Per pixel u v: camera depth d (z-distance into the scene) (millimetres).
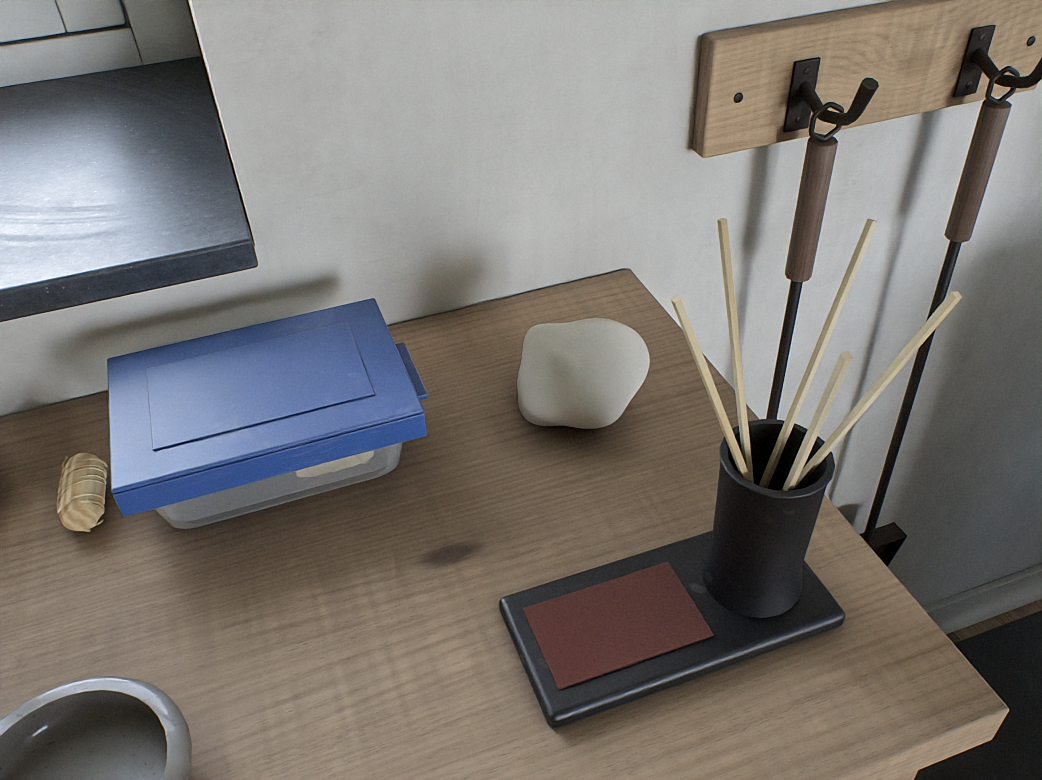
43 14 805
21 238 615
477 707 461
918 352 880
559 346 588
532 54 624
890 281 892
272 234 639
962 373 1029
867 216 828
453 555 537
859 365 956
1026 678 1356
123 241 607
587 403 584
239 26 549
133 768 428
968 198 765
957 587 1361
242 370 573
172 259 593
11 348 623
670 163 718
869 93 621
